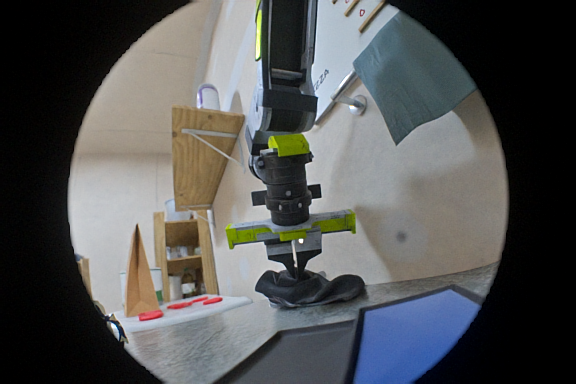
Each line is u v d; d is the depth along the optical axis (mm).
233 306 493
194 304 699
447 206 215
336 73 341
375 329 97
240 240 272
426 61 163
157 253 1445
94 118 1988
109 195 2420
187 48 1710
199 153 944
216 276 1618
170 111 2355
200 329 262
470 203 193
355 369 75
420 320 88
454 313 79
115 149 2615
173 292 1491
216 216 1458
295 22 220
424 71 170
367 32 274
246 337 186
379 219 299
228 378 95
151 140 2706
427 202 236
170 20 1381
